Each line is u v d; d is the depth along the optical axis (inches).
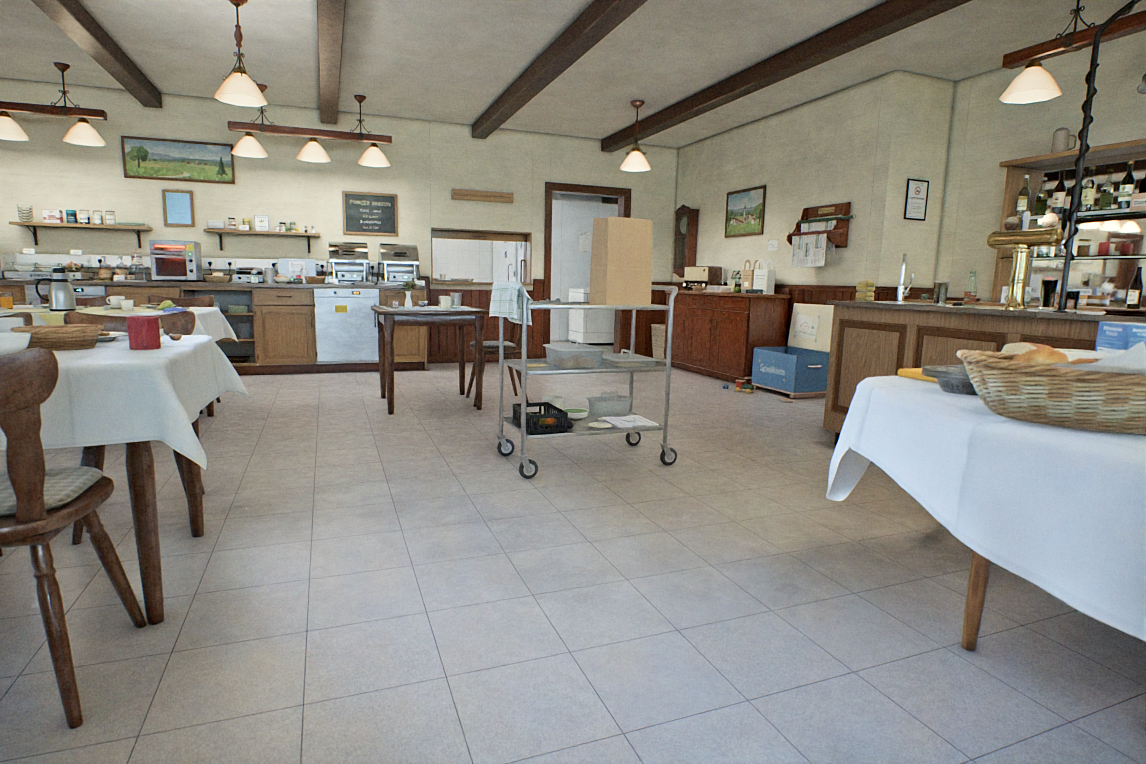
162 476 119.99
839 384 151.33
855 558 90.69
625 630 70.66
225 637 67.18
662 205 319.84
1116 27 125.20
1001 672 63.86
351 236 269.54
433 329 287.82
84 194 233.34
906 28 163.36
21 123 223.09
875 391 56.72
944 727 55.64
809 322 232.50
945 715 57.24
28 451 50.36
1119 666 65.01
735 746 53.02
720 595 79.11
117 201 237.45
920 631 71.47
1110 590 34.79
